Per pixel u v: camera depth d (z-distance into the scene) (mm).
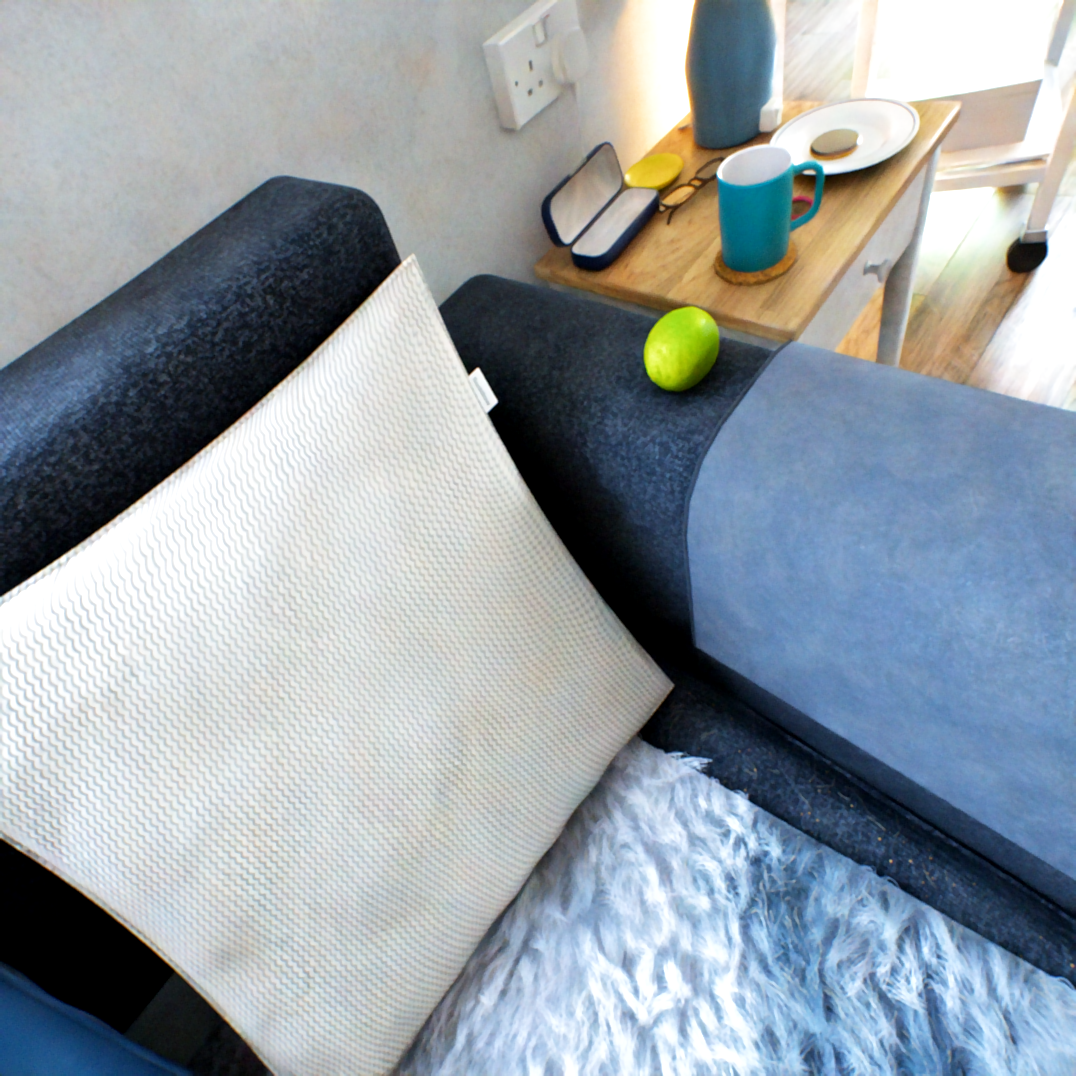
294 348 476
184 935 413
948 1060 418
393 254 518
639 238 858
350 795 449
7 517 383
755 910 494
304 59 621
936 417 438
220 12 561
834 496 429
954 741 435
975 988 435
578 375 594
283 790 429
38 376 439
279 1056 450
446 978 499
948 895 484
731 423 488
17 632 370
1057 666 351
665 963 488
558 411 585
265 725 424
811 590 445
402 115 714
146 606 395
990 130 1289
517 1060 488
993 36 1348
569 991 505
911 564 395
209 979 429
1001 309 1350
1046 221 1306
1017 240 1362
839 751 574
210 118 580
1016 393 1218
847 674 473
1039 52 1261
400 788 466
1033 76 1221
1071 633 347
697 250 802
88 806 385
